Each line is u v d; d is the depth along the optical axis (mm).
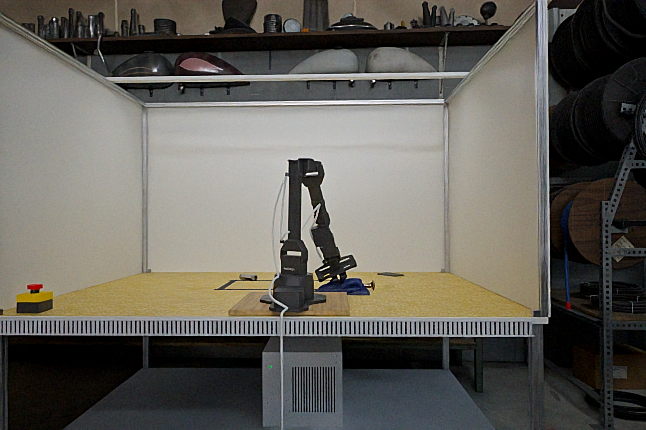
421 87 3288
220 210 2460
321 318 1302
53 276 1674
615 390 2585
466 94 2078
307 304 1366
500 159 1659
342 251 2437
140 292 1773
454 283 1985
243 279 2143
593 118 2403
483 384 2807
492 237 1747
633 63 2233
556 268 3218
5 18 1413
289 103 2440
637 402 2483
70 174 1786
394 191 2432
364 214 2436
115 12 3632
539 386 1303
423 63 3179
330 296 1564
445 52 3128
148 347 2424
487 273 1806
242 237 2455
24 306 1378
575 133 2537
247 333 1289
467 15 3477
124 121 2250
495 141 1709
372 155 2438
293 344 1825
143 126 2459
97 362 3280
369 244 2433
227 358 3361
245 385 2153
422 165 2429
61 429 2225
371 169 2438
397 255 2428
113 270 2130
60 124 1722
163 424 1744
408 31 3060
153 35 3202
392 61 3138
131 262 2320
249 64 3362
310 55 3337
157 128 2477
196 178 2467
